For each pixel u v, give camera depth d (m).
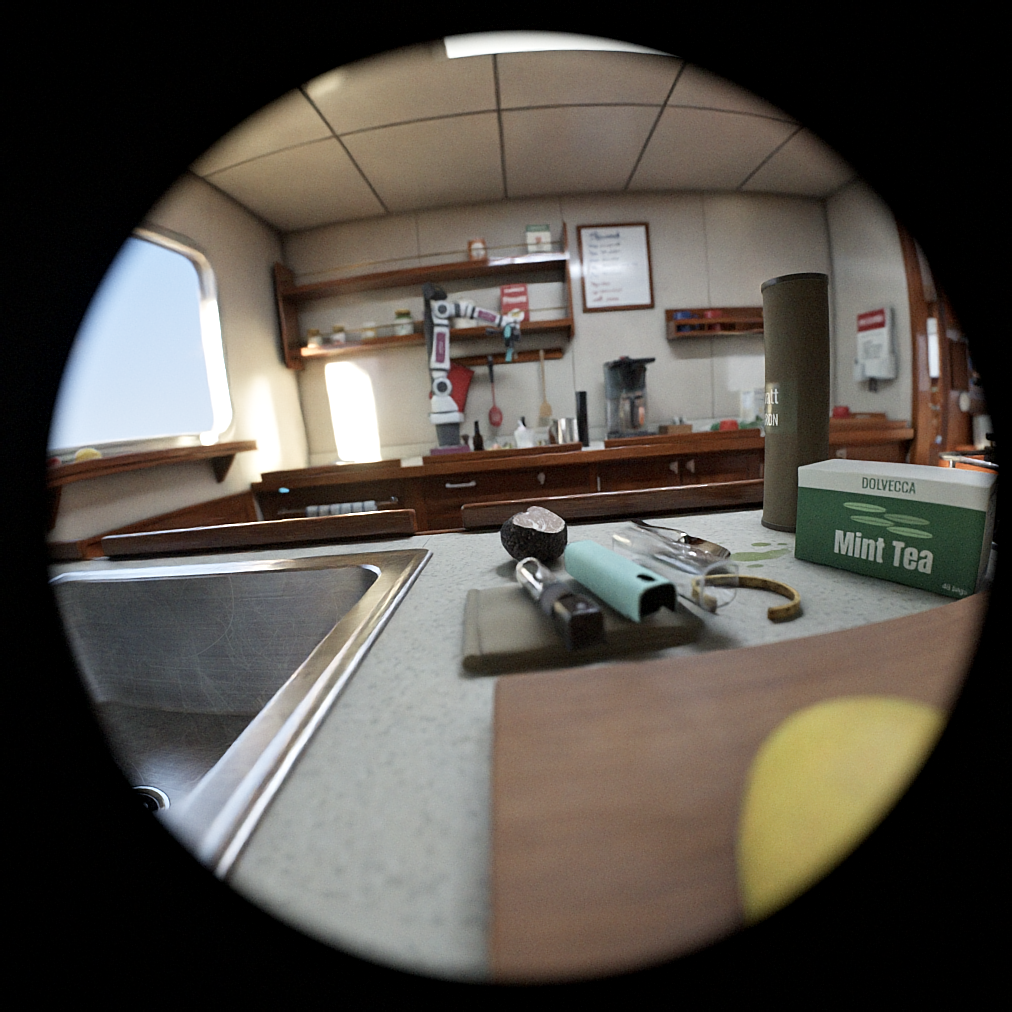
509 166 1.520
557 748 0.141
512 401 1.986
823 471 0.303
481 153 1.415
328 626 0.435
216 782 0.148
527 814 0.116
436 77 0.985
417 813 0.139
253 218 1.582
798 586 0.286
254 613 0.434
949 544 0.230
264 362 1.687
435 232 1.821
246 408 1.555
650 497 0.512
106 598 0.436
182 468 1.208
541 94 1.109
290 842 0.126
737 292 1.867
